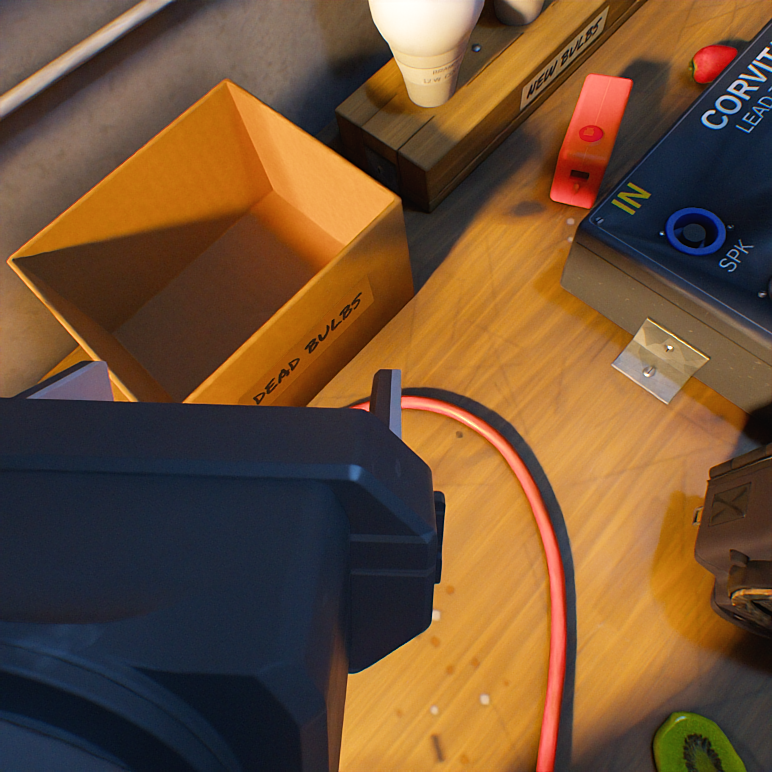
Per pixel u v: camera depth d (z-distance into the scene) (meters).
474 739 0.285
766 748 0.269
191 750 0.066
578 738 0.280
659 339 0.331
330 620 0.082
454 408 0.343
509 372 0.356
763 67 0.336
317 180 0.351
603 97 0.366
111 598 0.075
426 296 0.383
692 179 0.314
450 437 0.345
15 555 0.083
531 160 0.414
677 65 0.429
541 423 0.341
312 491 0.099
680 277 0.293
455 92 0.387
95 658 0.064
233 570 0.081
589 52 0.436
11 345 0.370
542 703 0.287
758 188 0.307
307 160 0.339
